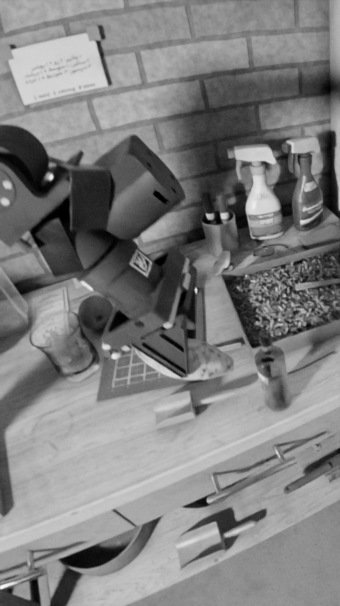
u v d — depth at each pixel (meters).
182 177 0.806
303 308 0.684
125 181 0.273
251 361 0.626
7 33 0.494
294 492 1.046
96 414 0.544
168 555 0.910
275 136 0.854
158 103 0.692
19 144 0.240
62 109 0.613
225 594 0.986
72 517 0.441
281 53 0.745
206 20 0.641
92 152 0.684
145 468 0.486
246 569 1.039
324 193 1.020
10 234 0.252
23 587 0.851
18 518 0.422
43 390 0.573
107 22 0.566
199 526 0.970
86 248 0.295
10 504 0.434
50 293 0.750
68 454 0.494
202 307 0.720
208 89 0.721
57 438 0.511
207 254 0.854
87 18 0.547
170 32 0.626
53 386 0.579
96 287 0.315
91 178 0.257
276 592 0.995
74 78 0.587
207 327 0.683
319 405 0.566
